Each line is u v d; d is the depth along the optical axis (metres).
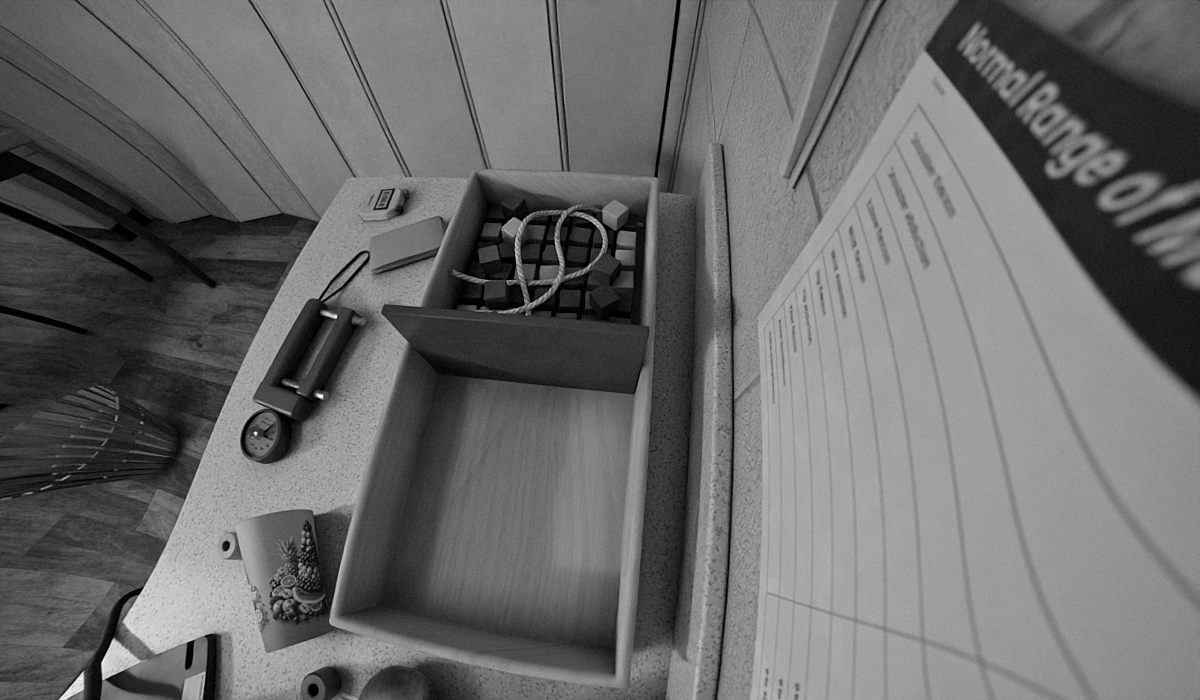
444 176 1.331
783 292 0.241
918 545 0.097
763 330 0.271
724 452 0.309
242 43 0.879
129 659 0.310
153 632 0.319
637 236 0.527
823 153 0.198
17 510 1.071
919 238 0.115
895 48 0.126
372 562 0.320
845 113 0.171
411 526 0.368
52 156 1.421
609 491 0.382
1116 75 0.061
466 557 0.355
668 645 0.325
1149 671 0.051
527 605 0.335
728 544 0.278
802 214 0.225
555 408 0.421
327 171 1.365
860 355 0.148
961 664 0.073
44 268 1.630
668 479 0.396
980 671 0.069
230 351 1.347
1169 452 0.050
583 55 0.878
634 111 1.032
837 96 0.176
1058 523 0.060
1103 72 0.062
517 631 0.325
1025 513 0.067
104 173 1.399
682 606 0.316
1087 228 0.061
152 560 0.989
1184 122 0.054
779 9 0.267
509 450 0.402
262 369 0.463
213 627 0.322
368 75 0.955
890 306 0.130
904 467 0.112
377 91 1.005
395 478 0.361
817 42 0.166
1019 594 0.065
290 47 0.905
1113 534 0.054
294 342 0.449
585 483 0.386
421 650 0.259
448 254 0.438
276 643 0.269
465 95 1.062
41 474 0.934
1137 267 0.055
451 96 1.058
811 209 0.212
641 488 0.313
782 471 0.208
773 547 0.201
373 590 0.320
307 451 0.413
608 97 0.989
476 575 0.348
